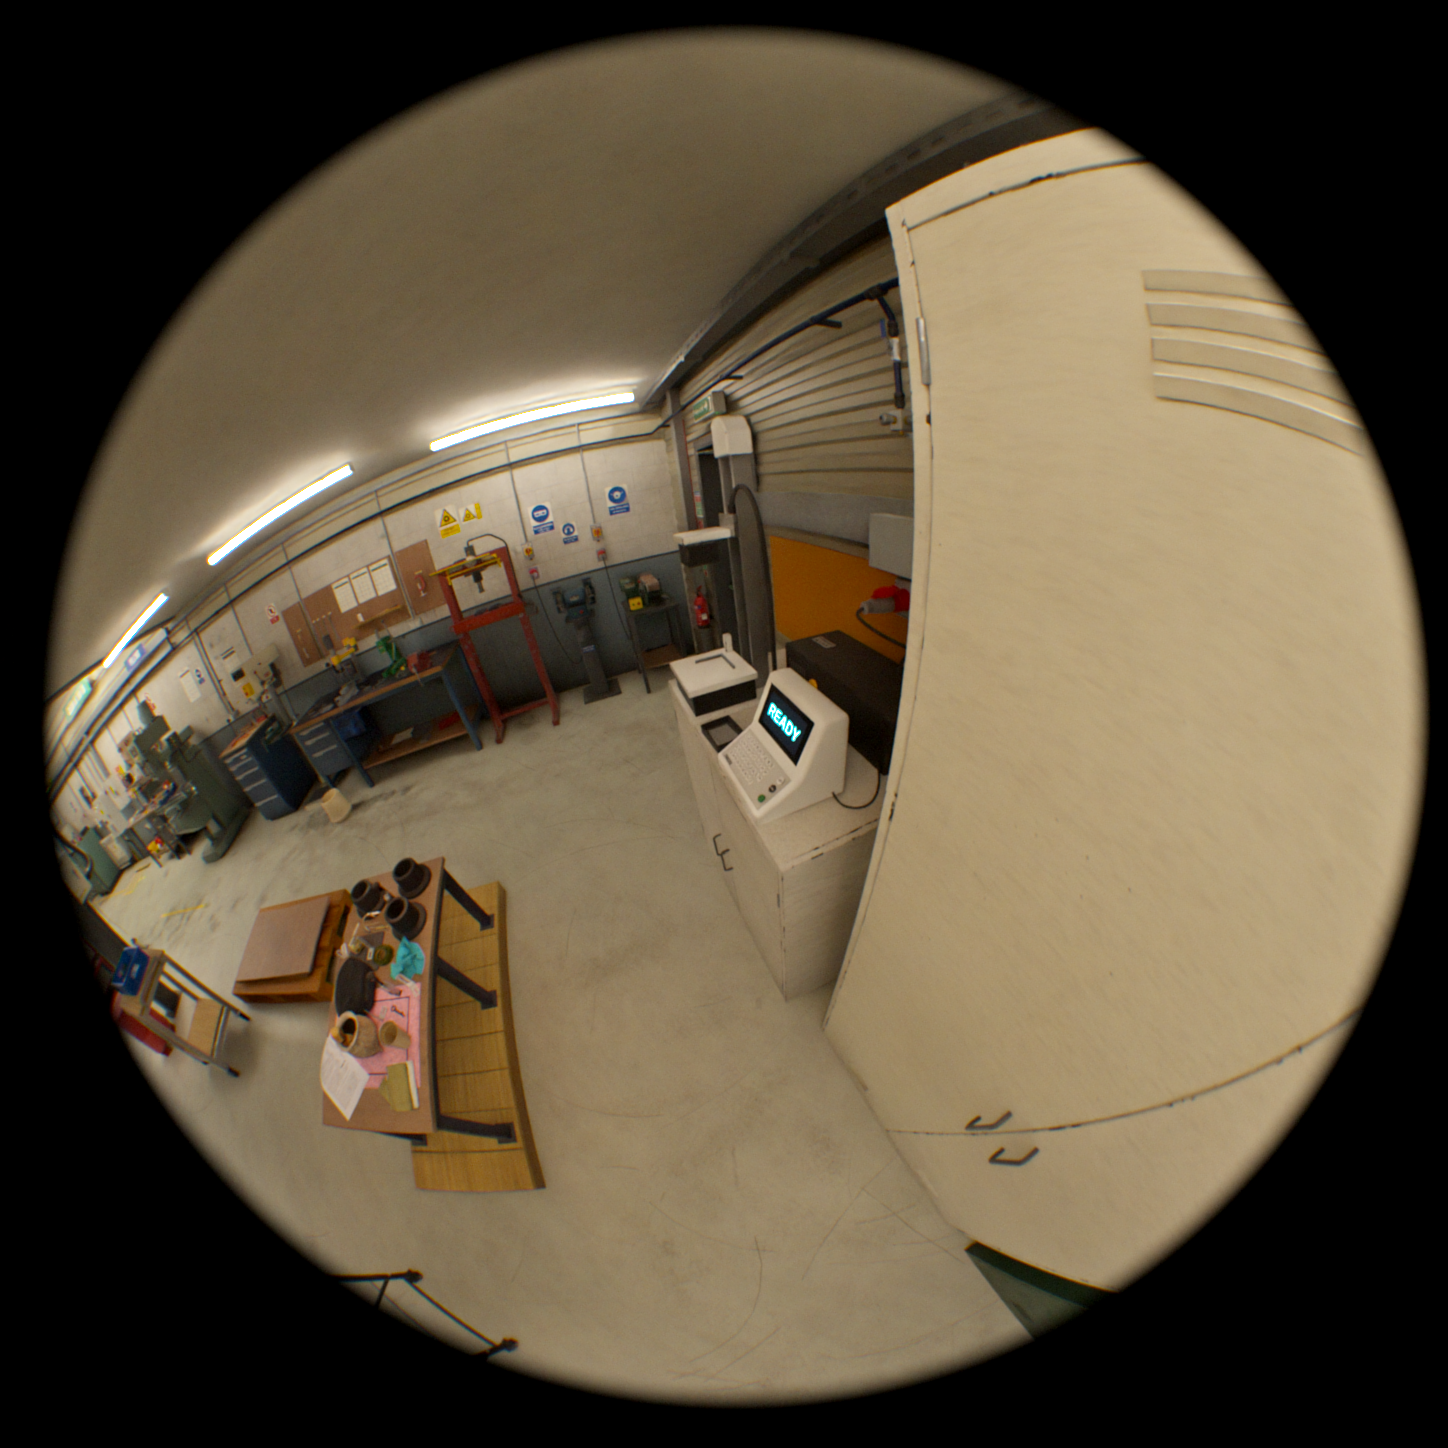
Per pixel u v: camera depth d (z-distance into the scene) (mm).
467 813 2501
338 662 2375
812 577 1656
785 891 848
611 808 2465
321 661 2602
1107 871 199
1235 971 83
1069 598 195
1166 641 137
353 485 1988
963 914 378
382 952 987
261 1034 734
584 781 2713
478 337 902
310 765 2922
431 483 2459
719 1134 929
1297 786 63
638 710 3446
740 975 1508
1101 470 139
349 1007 717
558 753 3029
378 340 582
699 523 2845
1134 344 76
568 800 2558
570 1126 924
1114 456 127
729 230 598
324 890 1800
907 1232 485
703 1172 797
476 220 303
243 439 499
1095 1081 178
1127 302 62
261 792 2214
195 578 1143
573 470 2928
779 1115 978
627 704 3556
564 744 3128
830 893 945
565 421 2642
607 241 569
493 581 3123
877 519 989
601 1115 981
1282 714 72
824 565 1538
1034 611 225
